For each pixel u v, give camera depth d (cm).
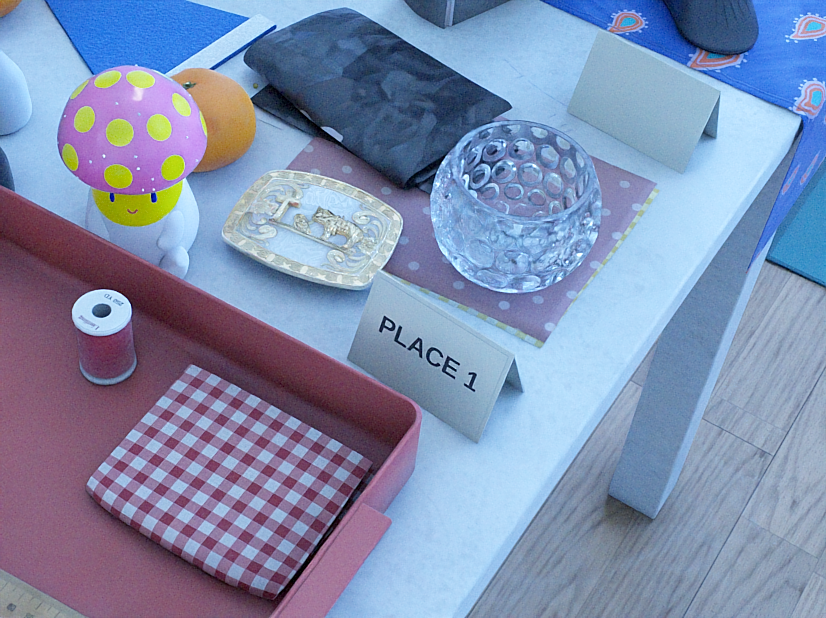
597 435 169.1
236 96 85.5
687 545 160.2
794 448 170.5
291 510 70.3
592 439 168.7
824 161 204.0
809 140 101.4
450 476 74.4
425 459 75.0
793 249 191.8
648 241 87.1
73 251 78.6
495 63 97.0
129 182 74.5
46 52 93.6
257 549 68.7
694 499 164.4
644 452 155.1
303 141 90.2
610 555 158.4
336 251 82.1
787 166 120.4
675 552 159.5
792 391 176.2
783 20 102.7
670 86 90.0
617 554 158.6
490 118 90.9
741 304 136.9
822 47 100.6
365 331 77.7
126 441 72.3
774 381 177.0
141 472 71.1
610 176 90.4
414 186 88.2
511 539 73.7
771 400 175.0
